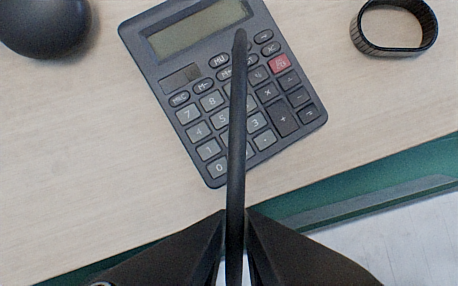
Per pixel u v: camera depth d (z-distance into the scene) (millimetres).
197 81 277
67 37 260
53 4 252
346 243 395
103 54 287
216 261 116
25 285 258
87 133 278
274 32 291
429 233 409
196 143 273
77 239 266
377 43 321
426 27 320
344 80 312
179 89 274
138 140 282
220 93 280
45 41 255
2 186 265
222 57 280
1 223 261
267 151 281
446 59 328
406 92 318
